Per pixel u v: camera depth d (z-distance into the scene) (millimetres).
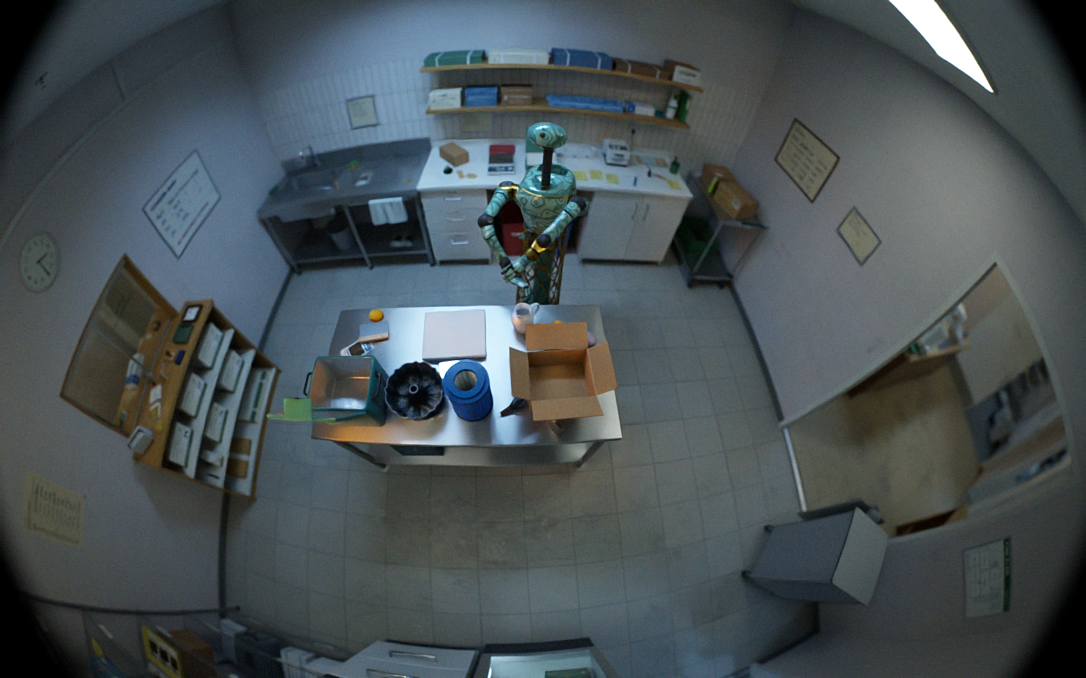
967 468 1899
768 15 1460
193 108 1094
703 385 2483
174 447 1061
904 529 1601
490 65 1775
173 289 1278
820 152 1669
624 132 2525
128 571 479
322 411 1063
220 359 1536
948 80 480
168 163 1037
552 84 2149
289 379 2220
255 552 1462
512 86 2058
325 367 1294
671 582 1689
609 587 1677
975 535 460
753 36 1651
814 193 1822
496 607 1572
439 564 1686
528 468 2075
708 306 2929
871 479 2012
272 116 1889
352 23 1478
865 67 1025
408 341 1538
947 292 877
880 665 535
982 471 1755
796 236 2093
